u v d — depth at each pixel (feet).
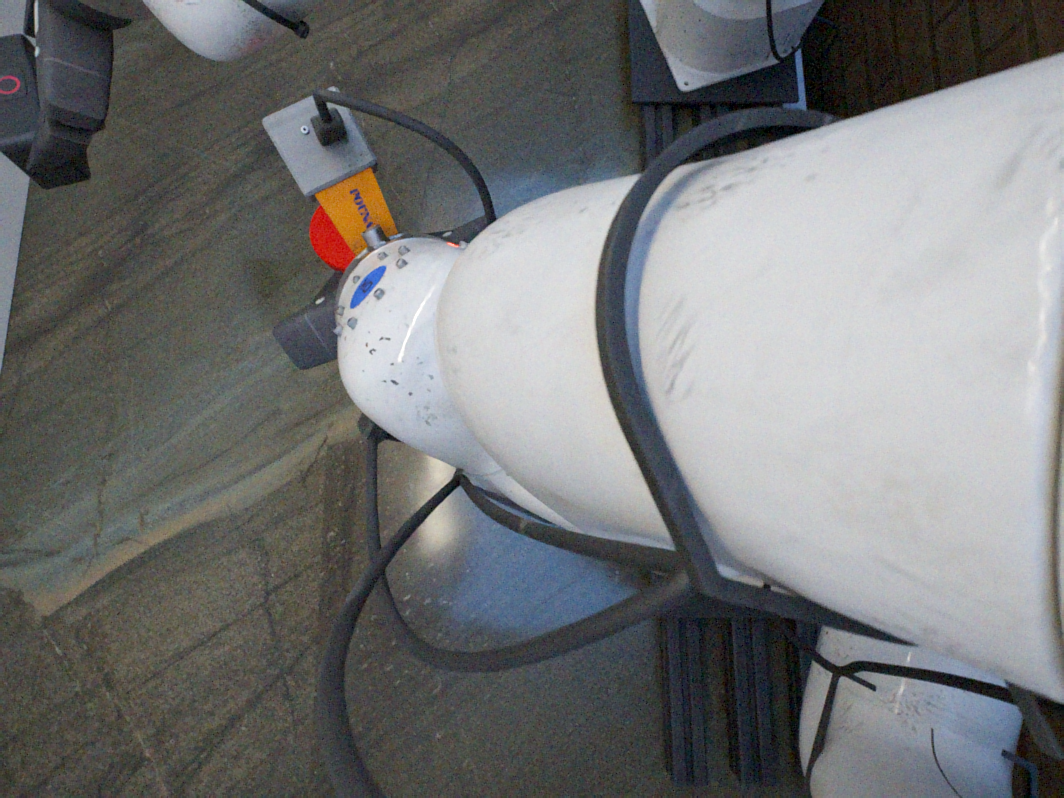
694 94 1.909
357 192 0.819
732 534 0.257
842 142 0.228
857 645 0.825
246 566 1.780
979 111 0.186
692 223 0.264
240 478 1.825
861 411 0.185
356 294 0.680
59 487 1.823
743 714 1.611
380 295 0.615
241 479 1.824
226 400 1.867
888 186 0.193
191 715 1.710
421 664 1.730
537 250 0.353
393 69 2.064
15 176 1.941
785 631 0.877
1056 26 2.153
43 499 1.817
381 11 2.103
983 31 2.495
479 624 1.748
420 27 2.091
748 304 0.221
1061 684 0.183
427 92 2.048
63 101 0.993
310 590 1.767
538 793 1.670
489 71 2.060
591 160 2.001
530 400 0.341
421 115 2.033
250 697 1.717
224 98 2.048
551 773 1.679
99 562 1.784
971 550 0.169
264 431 1.849
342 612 0.375
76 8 0.962
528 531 0.427
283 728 1.703
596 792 1.670
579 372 0.303
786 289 0.209
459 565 1.777
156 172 2.001
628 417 0.254
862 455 0.187
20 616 1.759
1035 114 0.169
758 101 1.909
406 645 0.442
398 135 2.020
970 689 0.562
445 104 2.040
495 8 2.103
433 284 0.596
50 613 1.760
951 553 0.174
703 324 0.238
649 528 0.326
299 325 0.976
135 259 1.949
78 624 1.754
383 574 0.535
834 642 0.864
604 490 0.327
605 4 2.104
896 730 0.751
